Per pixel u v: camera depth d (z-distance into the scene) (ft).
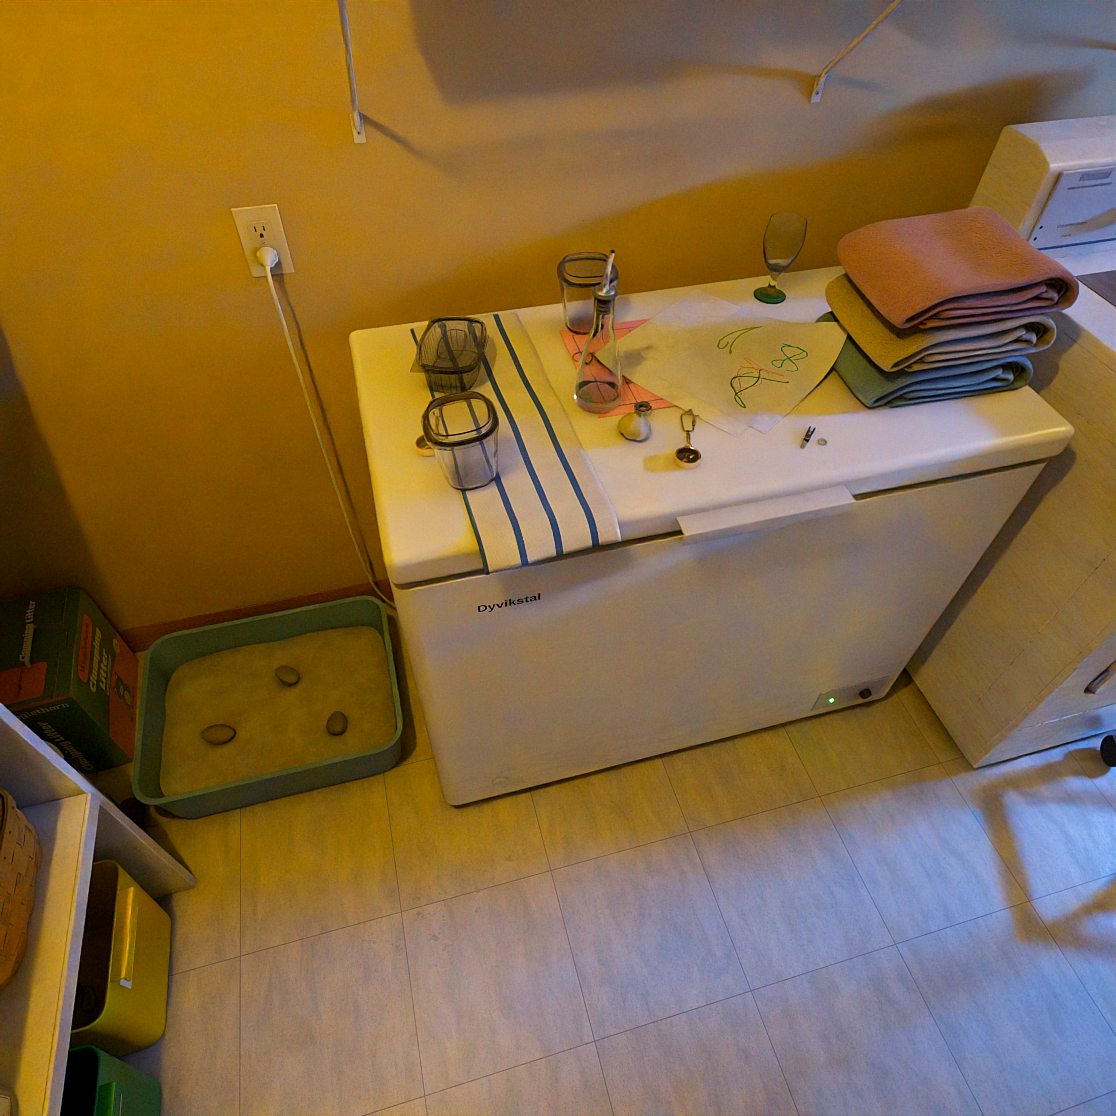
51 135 3.382
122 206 3.670
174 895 4.852
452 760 4.609
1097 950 4.717
